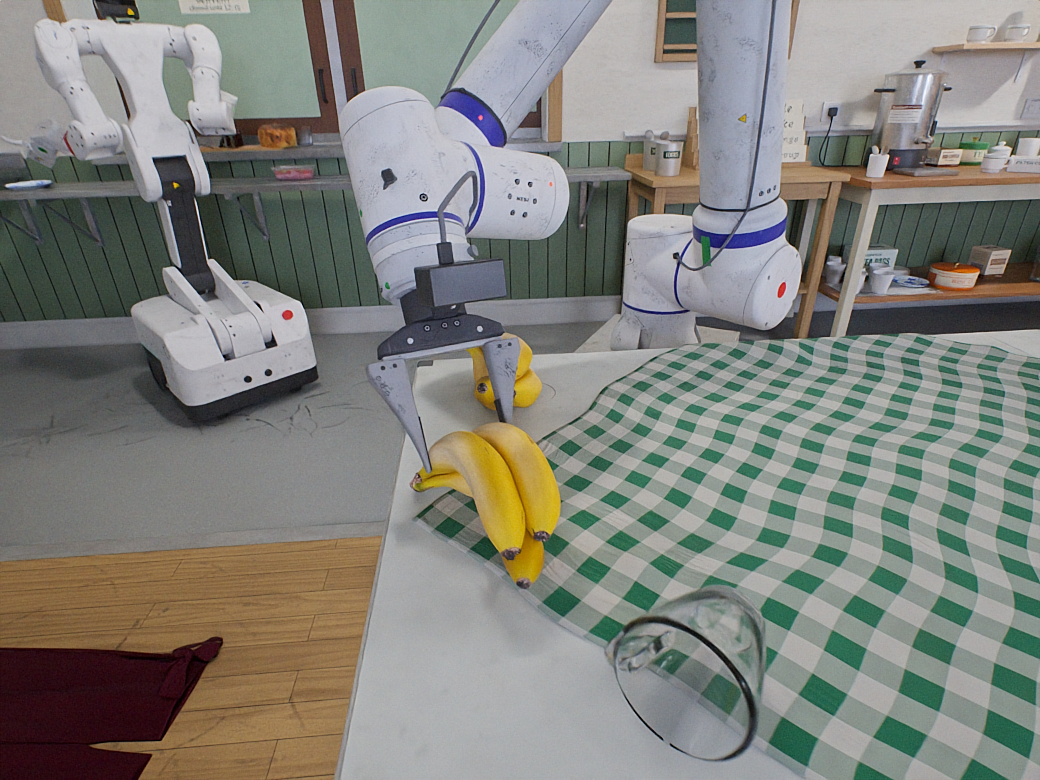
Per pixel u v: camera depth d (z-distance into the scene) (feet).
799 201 9.520
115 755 3.544
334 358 8.954
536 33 2.442
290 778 3.417
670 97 8.670
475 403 2.468
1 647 4.260
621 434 2.214
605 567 1.590
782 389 2.518
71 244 8.943
